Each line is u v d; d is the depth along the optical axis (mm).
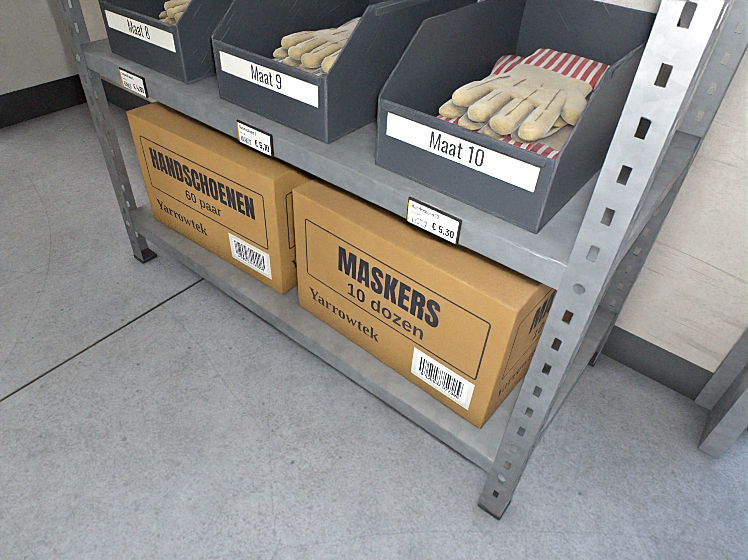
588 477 839
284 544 738
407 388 810
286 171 822
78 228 1276
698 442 898
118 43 854
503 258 539
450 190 573
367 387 838
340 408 918
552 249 515
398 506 789
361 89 665
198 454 837
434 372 764
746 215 763
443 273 655
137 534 738
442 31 611
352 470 830
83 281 1132
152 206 1092
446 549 744
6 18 1539
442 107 605
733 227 782
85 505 765
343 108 653
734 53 668
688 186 794
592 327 931
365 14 610
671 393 977
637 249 895
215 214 952
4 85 1611
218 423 882
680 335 921
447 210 559
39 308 1064
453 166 555
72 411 885
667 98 371
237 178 855
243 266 988
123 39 839
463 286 643
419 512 783
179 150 918
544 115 556
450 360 727
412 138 570
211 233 997
